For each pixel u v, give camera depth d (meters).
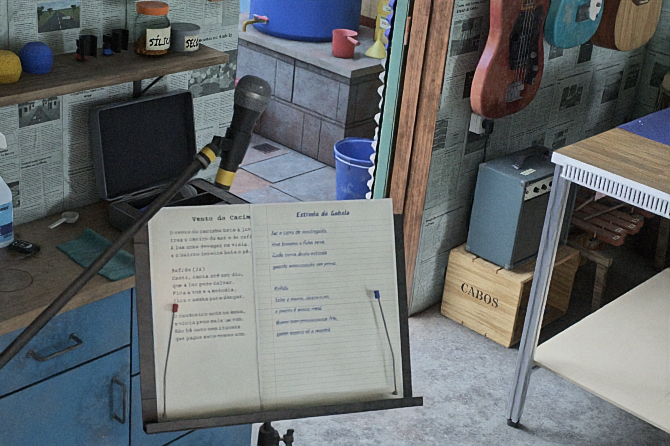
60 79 2.060
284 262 1.494
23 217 2.290
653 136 2.978
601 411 3.267
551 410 3.245
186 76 2.498
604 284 3.711
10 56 1.998
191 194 2.402
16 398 2.037
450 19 3.232
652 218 4.275
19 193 2.260
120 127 2.334
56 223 2.273
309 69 4.842
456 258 3.618
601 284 3.705
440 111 3.369
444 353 3.491
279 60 4.960
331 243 1.517
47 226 2.291
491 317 3.578
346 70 4.656
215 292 1.462
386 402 1.492
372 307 1.532
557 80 3.877
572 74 3.948
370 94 4.834
